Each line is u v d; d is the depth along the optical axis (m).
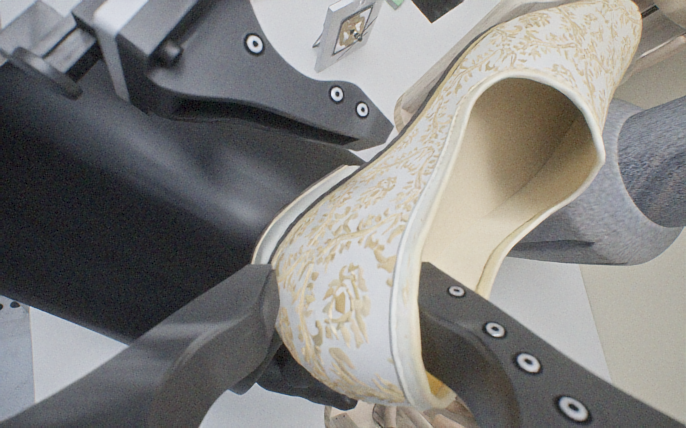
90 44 0.075
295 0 0.454
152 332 0.077
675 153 0.228
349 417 0.351
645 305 0.490
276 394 0.361
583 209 0.266
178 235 0.202
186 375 0.073
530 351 0.068
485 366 0.072
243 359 0.088
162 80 0.074
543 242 0.320
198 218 0.199
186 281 0.219
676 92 0.430
